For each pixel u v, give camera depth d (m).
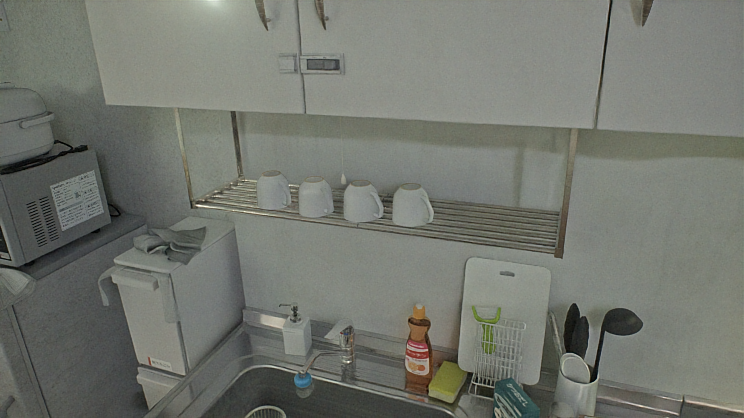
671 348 1.162
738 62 0.626
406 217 1.066
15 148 1.372
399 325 1.420
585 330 1.105
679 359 1.164
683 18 0.631
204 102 0.941
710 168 1.006
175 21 0.902
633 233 1.104
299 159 1.347
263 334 1.543
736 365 1.122
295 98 0.869
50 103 1.783
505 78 0.734
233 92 0.910
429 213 1.050
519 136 1.120
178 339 1.415
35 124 1.404
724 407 1.143
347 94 0.832
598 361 1.135
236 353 1.461
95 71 1.655
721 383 1.148
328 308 1.492
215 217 1.688
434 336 1.390
